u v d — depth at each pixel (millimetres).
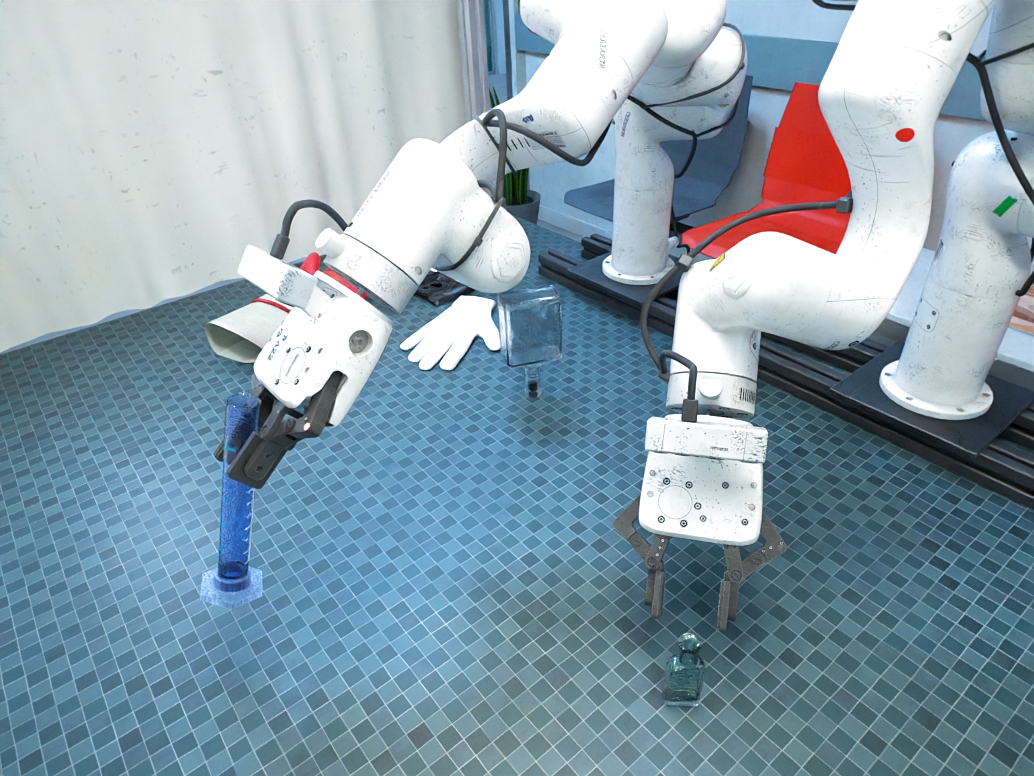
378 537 760
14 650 658
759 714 576
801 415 910
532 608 673
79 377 1064
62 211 1120
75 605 700
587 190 2464
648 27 629
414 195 537
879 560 705
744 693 592
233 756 565
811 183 2127
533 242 1432
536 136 607
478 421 928
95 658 647
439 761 554
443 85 1444
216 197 1254
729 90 904
